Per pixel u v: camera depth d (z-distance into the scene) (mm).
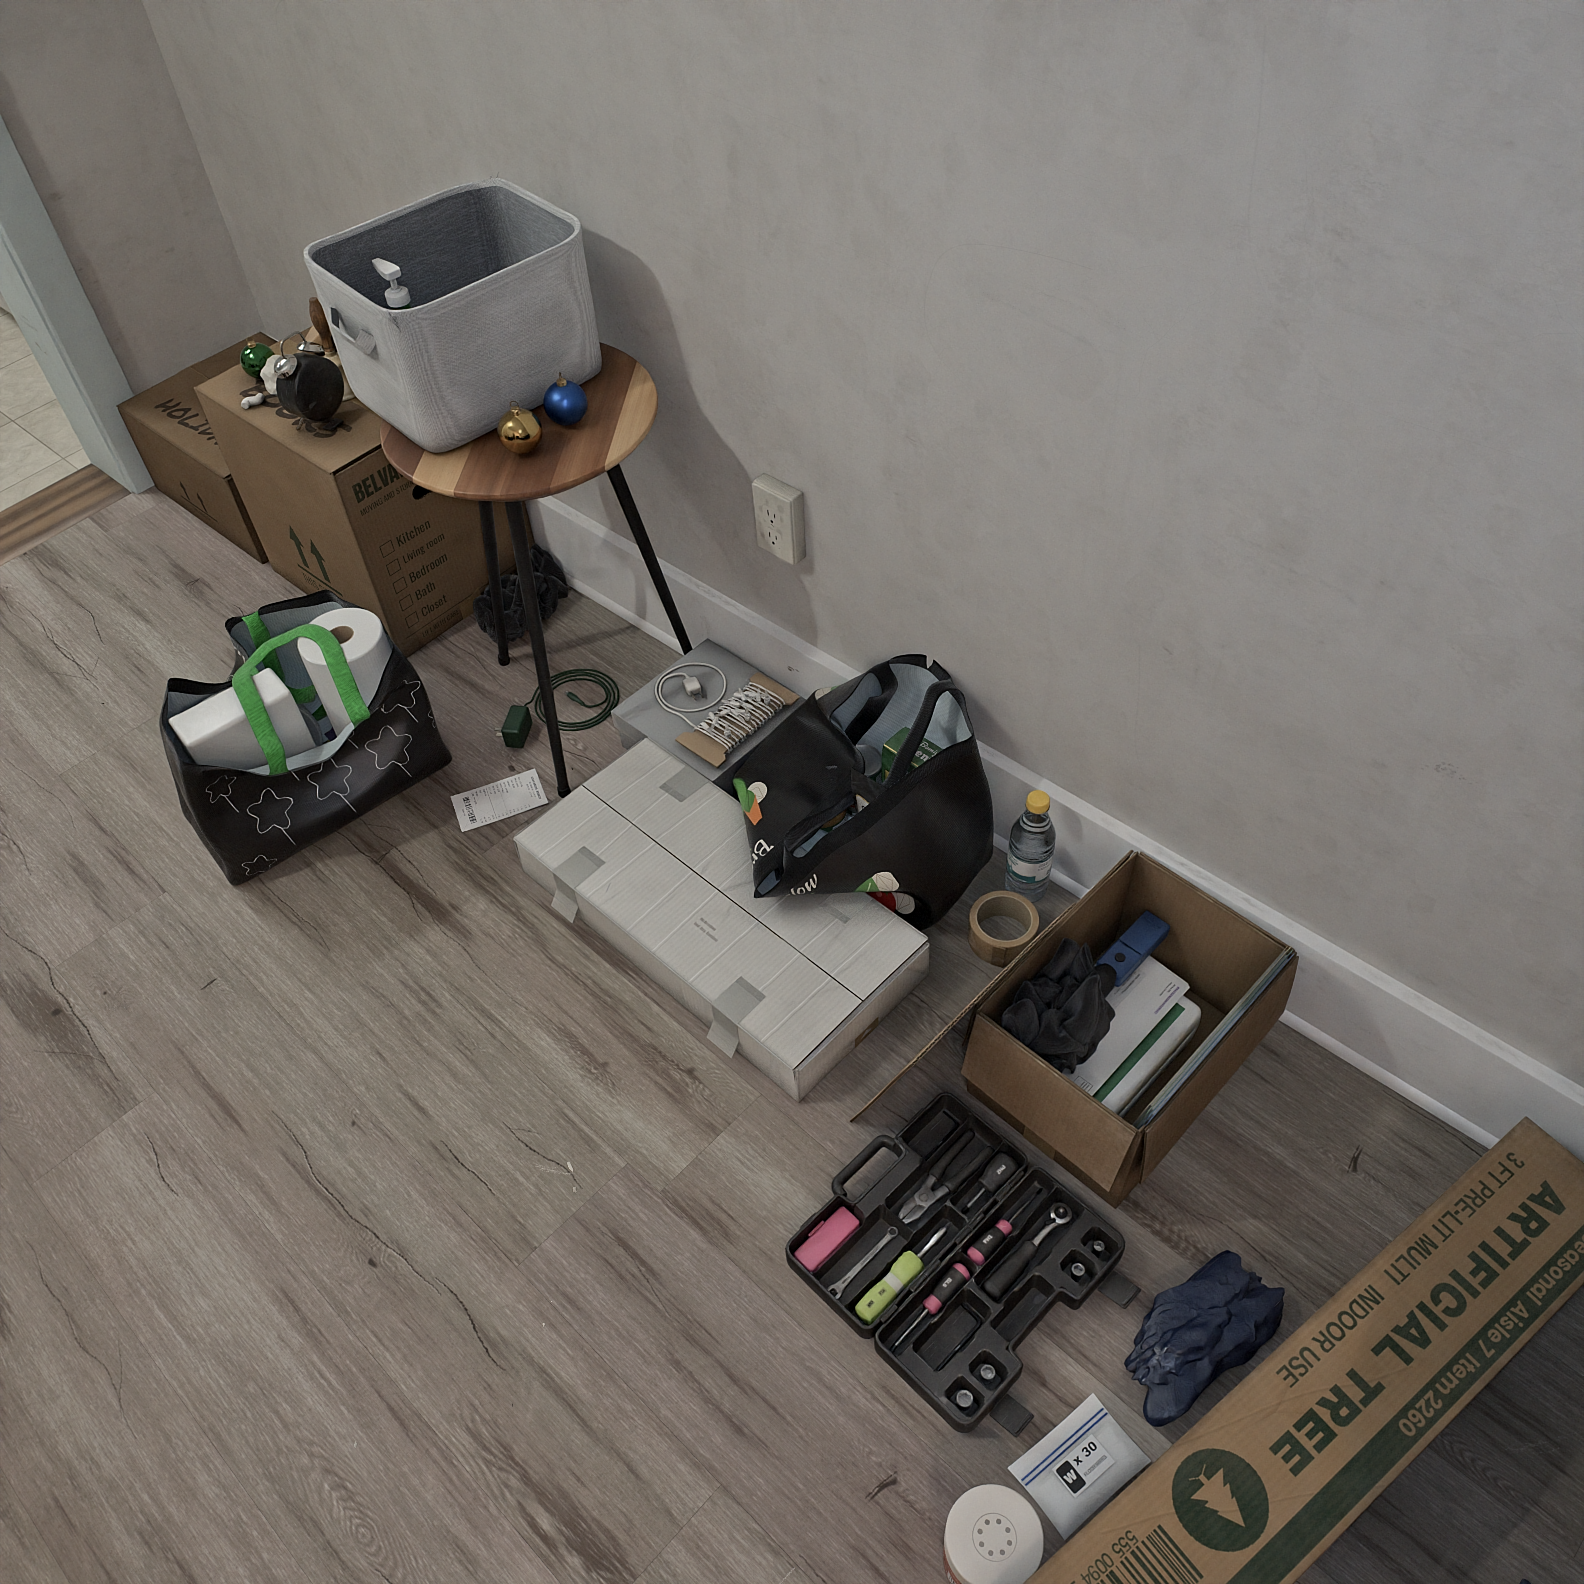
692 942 1831
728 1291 1605
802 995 1767
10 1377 1576
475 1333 1586
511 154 1847
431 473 1728
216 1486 1488
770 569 2037
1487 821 1407
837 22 1352
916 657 1910
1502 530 1199
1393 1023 1665
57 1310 1626
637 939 1840
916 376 1581
